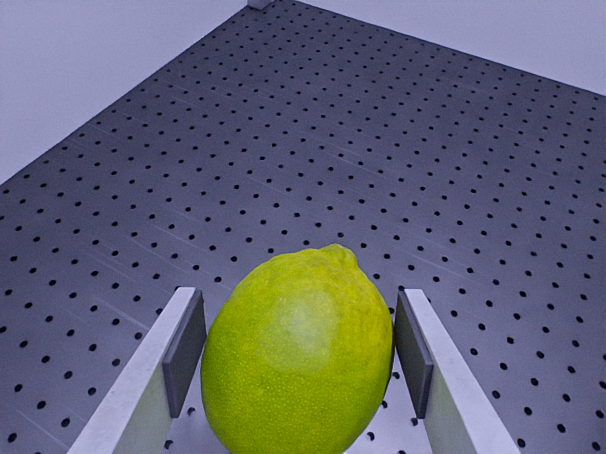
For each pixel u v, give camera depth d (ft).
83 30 1.454
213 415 0.374
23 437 0.972
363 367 0.358
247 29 2.075
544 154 1.615
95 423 0.252
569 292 1.256
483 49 1.970
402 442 0.996
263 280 0.387
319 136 1.627
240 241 1.321
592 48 1.752
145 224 1.346
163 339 0.330
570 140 1.669
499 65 1.969
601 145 1.658
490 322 1.189
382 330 0.382
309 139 1.615
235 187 1.470
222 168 1.506
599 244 1.367
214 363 0.372
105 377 1.059
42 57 1.367
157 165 1.503
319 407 0.341
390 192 1.468
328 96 1.779
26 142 1.440
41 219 1.343
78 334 1.123
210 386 0.374
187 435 0.988
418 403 0.334
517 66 1.950
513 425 1.028
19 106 1.366
